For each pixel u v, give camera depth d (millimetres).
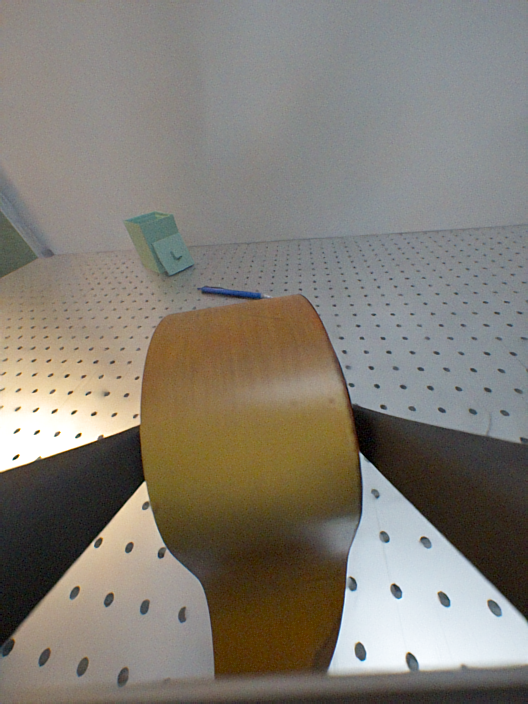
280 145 437
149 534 166
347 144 425
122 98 417
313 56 359
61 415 250
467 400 214
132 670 124
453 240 462
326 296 364
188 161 471
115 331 354
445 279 364
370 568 142
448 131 399
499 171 427
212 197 512
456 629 123
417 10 321
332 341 289
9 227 1265
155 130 443
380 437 67
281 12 334
